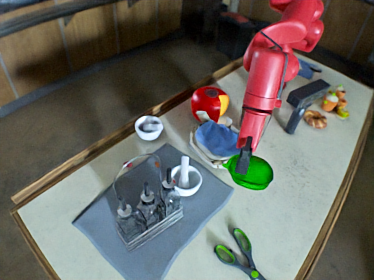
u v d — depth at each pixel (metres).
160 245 0.612
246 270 0.565
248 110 0.551
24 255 1.188
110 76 2.496
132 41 2.716
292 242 0.634
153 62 2.751
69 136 1.860
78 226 0.627
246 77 1.235
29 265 1.153
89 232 0.619
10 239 1.238
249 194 0.743
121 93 2.294
